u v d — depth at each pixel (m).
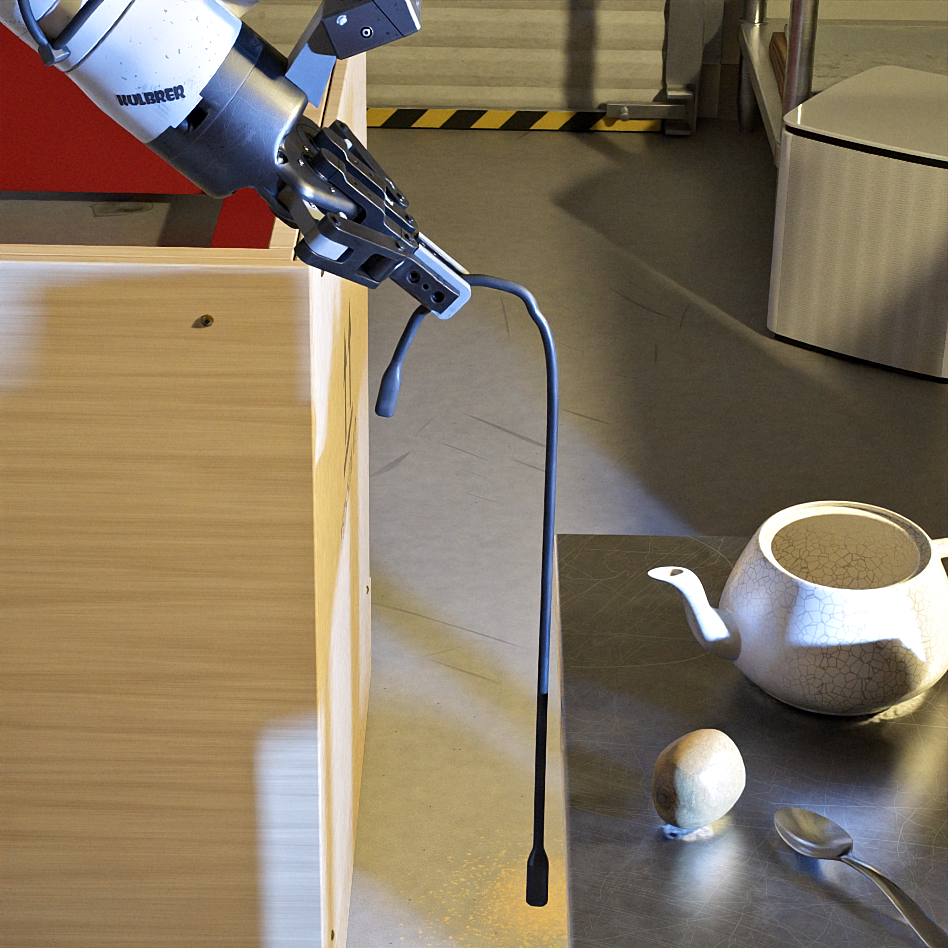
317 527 1.670
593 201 3.862
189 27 1.086
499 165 4.008
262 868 1.788
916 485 2.983
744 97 4.131
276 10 4.091
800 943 1.097
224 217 3.540
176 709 1.723
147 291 1.571
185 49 1.085
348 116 1.960
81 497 1.643
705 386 3.236
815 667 1.235
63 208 3.797
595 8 4.085
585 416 3.147
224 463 1.630
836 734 1.253
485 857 2.278
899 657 1.235
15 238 3.679
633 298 3.505
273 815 1.765
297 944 1.820
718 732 1.169
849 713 1.263
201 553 1.663
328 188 1.127
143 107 1.094
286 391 1.604
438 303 1.169
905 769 1.225
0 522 1.653
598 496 2.944
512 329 3.398
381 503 2.919
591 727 1.255
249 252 1.583
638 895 1.127
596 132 4.165
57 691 1.717
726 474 3.003
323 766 1.784
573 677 1.299
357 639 2.259
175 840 1.777
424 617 2.677
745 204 3.860
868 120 3.231
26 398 1.609
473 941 2.165
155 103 1.092
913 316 3.220
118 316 1.580
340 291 1.891
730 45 4.185
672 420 3.140
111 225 3.735
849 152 3.178
